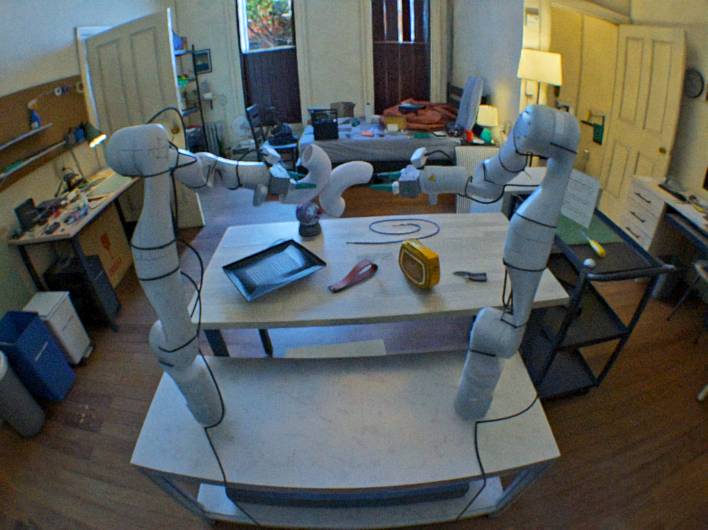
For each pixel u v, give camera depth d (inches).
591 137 128.95
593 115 124.09
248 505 38.62
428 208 127.67
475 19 125.89
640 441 43.80
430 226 55.03
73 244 61.10
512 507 40.38
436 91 177.13
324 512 38.28
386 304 39.83
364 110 181.88
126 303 85.75
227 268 44.39
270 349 70.24
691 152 72.62
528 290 23.76
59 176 79.26
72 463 43.38
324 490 27.38
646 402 50.48
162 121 100.81
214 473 27.41
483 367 28.22
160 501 41.49
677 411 46.08
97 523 34.82
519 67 92.02
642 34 74.23
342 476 27.78
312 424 32.78
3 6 38.66
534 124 19.72
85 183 85.20
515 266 23.71
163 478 30.57
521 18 89.64
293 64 173.55
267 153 35.02
